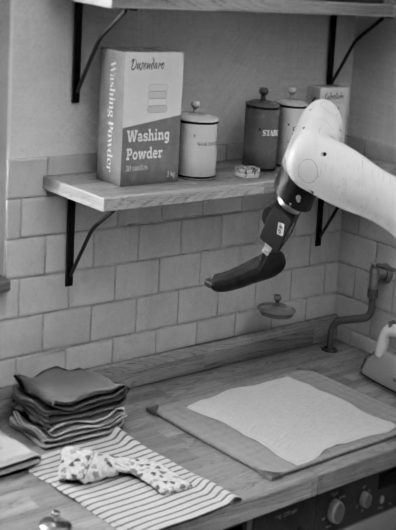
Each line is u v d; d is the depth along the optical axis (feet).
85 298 10.090
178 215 10.662
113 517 8.170
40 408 9.180
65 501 8.364
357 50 11.897
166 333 10.796
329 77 11.699
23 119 9.394
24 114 9.393
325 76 11.708
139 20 10.023
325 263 12.151
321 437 9.769
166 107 9.634
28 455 8.775
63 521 8.017
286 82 11.348
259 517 9.159
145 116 9.494
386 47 11.620
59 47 9.517
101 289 10.195
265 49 11.087
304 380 11.001
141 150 9.522
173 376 10.832
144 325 10.594
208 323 11.137
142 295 10.524
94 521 8.124
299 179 8.413
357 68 11.914
